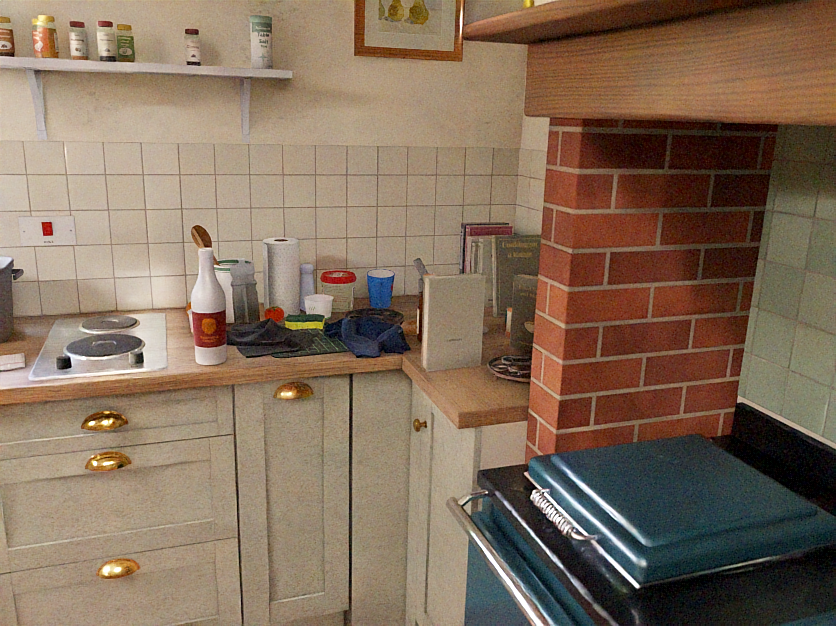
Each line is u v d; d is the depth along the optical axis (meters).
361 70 2.293
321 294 2.260
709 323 1.544
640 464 1.304
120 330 2.001
